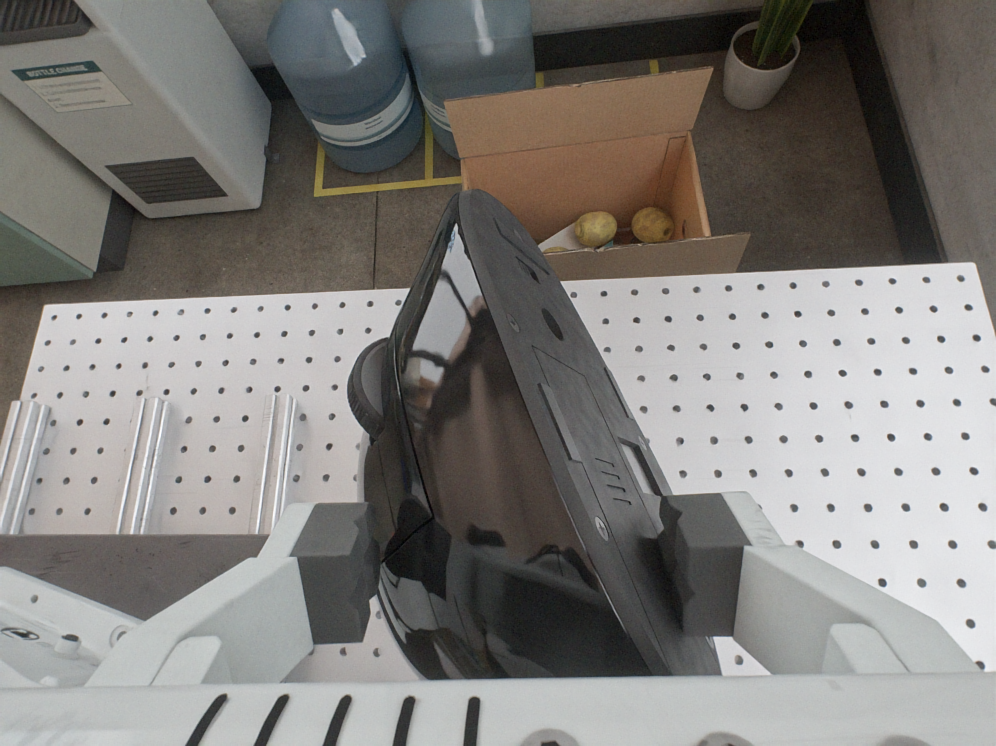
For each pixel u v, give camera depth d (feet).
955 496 1.419
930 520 1.409
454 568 0.321
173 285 4.961
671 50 5.055
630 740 0.177
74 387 1.782
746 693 0.192
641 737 0.178
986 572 1.362
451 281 0.373
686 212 3.656
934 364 1.521
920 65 4.052
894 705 0.185
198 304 1.824
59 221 4.406
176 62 3.960
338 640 0.330
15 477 1.647
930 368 1.519
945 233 3.907
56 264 4.472
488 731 0.182
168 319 1.819
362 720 0.188
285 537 0.324
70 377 1.794
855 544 1.411
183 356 1.773
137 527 1.572
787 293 1.624
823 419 1.509
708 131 4.847
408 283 4.718
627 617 0.282
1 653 1.230
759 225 4.535
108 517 1.641
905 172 4.228
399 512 0.359
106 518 1.641
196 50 4.204
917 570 1.379
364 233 4.910
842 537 1.419
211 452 1.675
